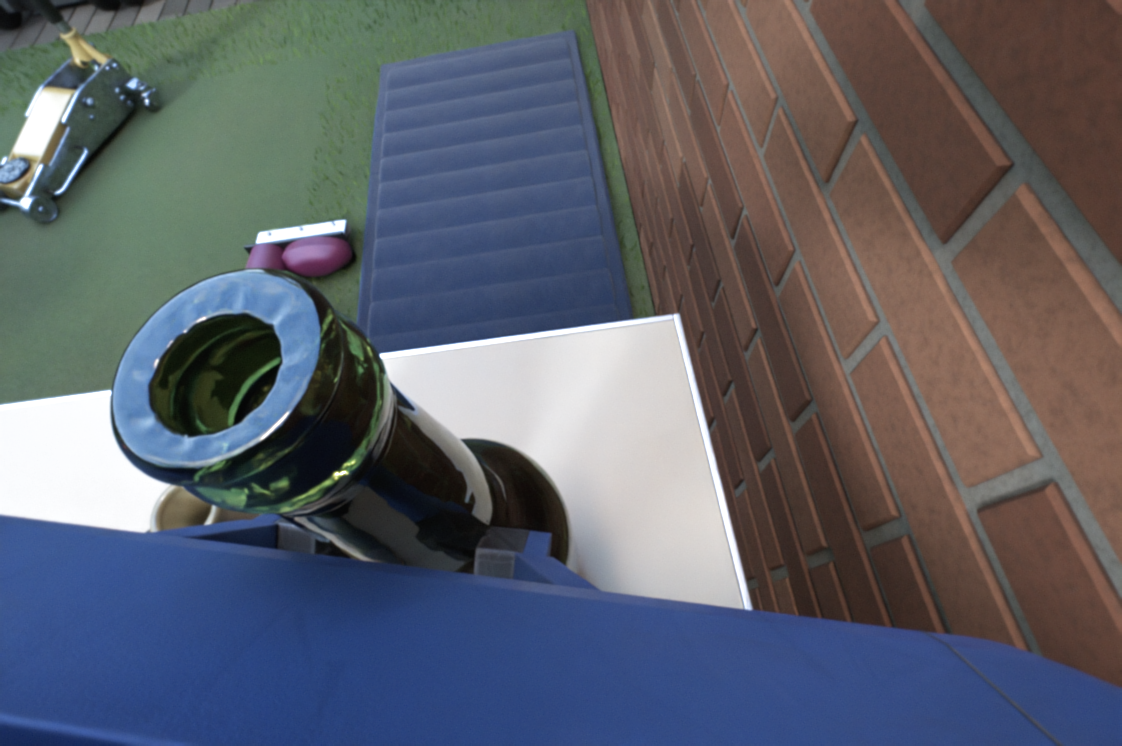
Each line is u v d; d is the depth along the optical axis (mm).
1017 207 221
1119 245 183
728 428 700
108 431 354
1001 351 238
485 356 341
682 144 742
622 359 327
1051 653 232
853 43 319
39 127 1576
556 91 1478
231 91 1742
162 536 77
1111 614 203
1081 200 194
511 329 1144
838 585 437
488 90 1523
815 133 376
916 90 271
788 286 454
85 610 55
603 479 295
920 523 314
